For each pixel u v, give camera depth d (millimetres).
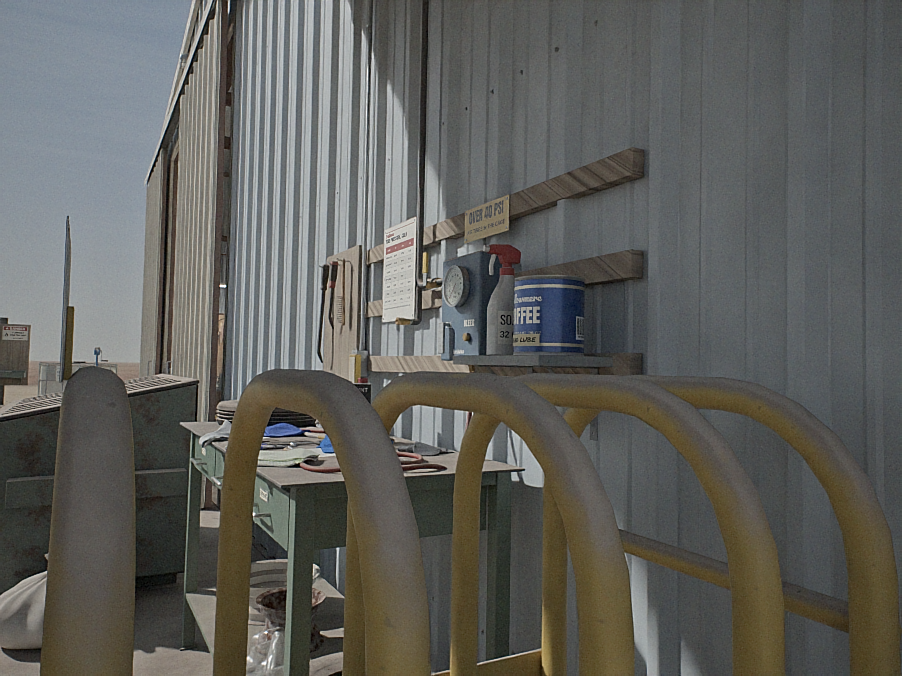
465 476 1163
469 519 1164
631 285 1457
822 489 1063
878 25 1028
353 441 544
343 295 2832
